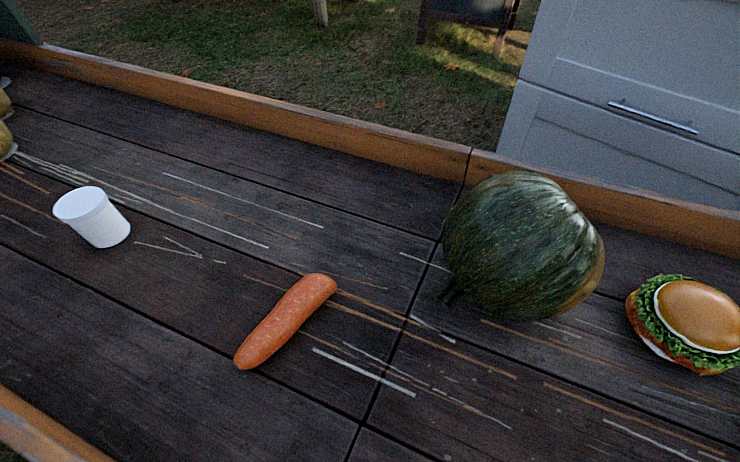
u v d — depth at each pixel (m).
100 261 0.597
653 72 0.873
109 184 0.715
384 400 0.451
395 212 0.651
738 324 0.413
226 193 0.692
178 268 0.584
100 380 0.474
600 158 1.090
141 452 0.421
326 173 0.721
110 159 0.765
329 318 0.523
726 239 0.555
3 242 0.627
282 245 0.609
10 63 1.057
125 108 0.889
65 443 0.380
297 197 0.681
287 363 0.483
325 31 2.245
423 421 0.435
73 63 0.940
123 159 0.764
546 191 0.400
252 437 0.428
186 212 0.662
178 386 0.467
